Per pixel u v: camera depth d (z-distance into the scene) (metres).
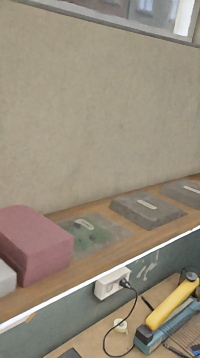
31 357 1.115
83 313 1.247
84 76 0.843
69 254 0.682
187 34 1.242
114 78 0.920
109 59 0.882
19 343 1.044
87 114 0.897
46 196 0.899
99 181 1.035
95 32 0.818
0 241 0.661
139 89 1.012
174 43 1.051
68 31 0.764
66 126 0.860
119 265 0.787
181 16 1.248
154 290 1.572
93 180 1.013
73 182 0.954
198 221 1.007
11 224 0.686
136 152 1.118
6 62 0.686
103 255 0.758
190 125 1.307
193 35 1.270
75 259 0.729
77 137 0.902
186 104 1.231
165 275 1.666
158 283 1.628
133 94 1.001
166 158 1.269
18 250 0.612
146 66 0.997
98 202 1.042
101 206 1.016
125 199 1.022
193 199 1.171
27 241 0.632
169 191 1.223
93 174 1.003
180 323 1.341
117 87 0.941
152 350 1.221
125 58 0.923
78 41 0.793
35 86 0.754
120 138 1.032
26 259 0.598
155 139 1.170
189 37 1.257
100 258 0.745
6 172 0.781
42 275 0.643
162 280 1.662
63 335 1.204
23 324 1.025
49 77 0.771
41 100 0.778
